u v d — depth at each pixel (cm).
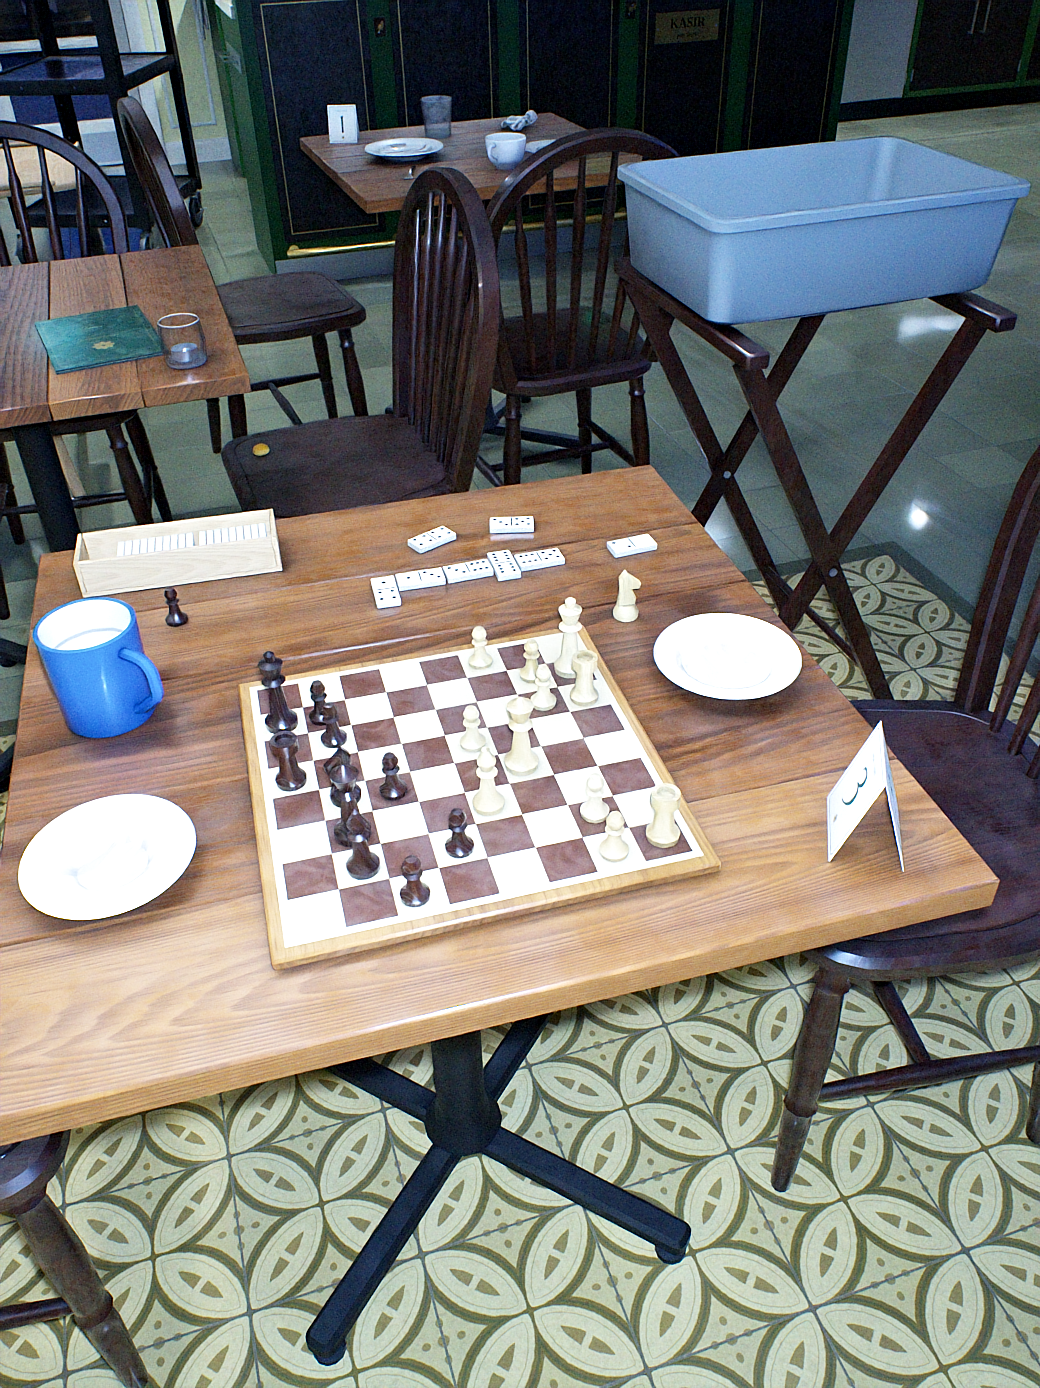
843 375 345.1
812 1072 125.2
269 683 89.3
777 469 167.7
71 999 72.9
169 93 582.1
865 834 83.0
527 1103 149.2
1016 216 479.9
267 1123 147.9
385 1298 129.7
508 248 447.7
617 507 124.4
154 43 567.2
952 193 152.6
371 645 104.5
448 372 191.4
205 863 82.3
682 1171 141.1
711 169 175.2
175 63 463.0
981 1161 141.1
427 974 73.7
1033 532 132.6
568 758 88.5
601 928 76.5
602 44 412.9
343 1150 144.5
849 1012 159.4
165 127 590.4
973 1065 131.7
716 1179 140.1
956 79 647.1
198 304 183.6
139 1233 136.5
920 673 222.7
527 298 219.9
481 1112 138.0
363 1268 127.4
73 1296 109.8
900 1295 128.5
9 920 78.4
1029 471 129.7
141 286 191.9
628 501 125.4
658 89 428.6
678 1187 139.4
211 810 86.9
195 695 98.7
